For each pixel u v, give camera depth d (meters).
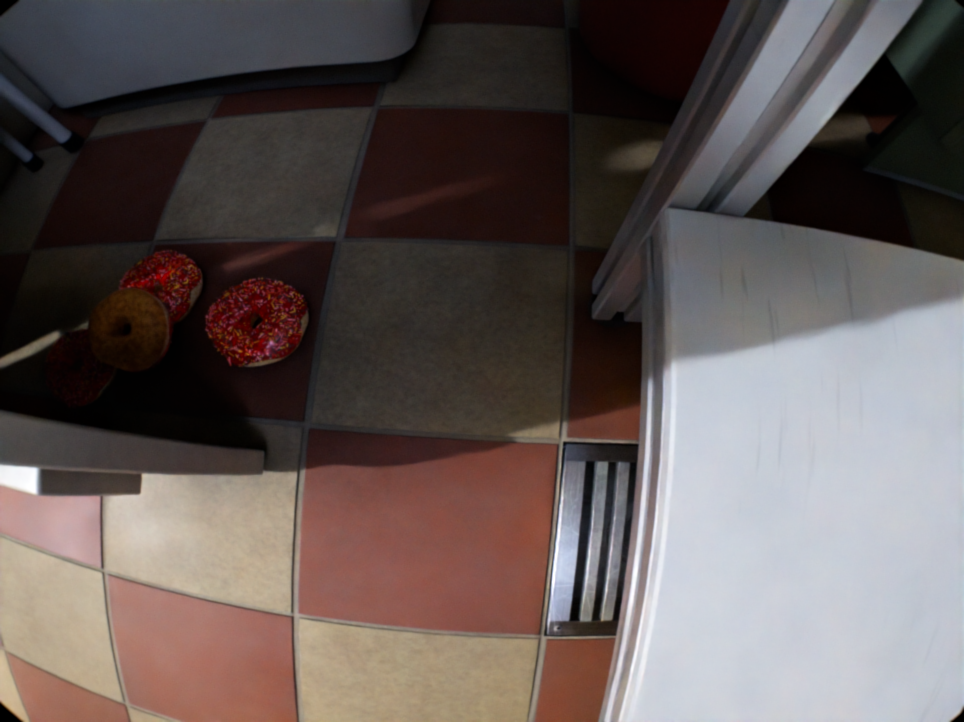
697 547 0.209
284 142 0.533
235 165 0.526
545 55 0.569
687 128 0.215
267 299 0.450
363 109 0.544
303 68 0.518
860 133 0.549
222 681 0.387
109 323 0.423
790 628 0.196
